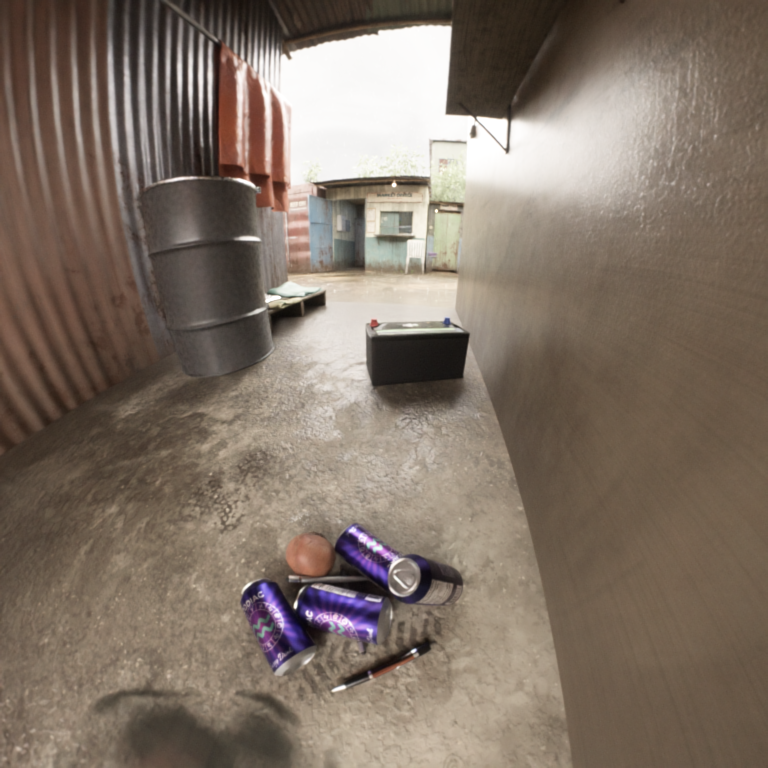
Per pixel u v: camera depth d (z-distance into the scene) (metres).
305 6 0.851
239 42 0.763
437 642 0.232
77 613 0.159
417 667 0.205
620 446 0.208
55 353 0.509
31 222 0.341
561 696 0.152
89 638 0.142
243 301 0.842
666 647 0.085
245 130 0.982
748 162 0.057
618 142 0.174
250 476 0.470
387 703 0.169
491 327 0.832
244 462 0.502
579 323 0.309
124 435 0.518
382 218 5.914
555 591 0.251
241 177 1.106
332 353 1.080
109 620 0.173
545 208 0.395
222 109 0.772
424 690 0.181
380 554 0.300
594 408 0.264
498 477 0.493
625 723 0.076
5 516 0.212
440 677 0.194
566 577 0.240
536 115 0.361
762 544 0.056
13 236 0.303
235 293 0.801
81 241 0.526
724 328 0.101
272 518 0.390
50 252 0.428
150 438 0.526
